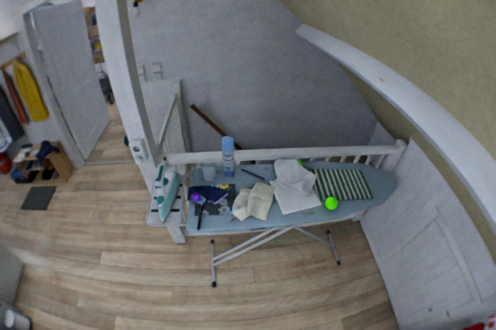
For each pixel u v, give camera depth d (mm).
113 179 2189
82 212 1820
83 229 1680
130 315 1201
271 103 2071
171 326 1196
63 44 1651
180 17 1405
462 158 394
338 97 2083
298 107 2132
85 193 2004
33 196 1852
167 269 1530
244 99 2010
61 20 1489
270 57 1742
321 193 1007
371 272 1515
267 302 1383
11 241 1348
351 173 1117
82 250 1520
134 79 790
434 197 1017
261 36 1602
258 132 2301
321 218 916
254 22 1512
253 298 1406
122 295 1307
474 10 134
